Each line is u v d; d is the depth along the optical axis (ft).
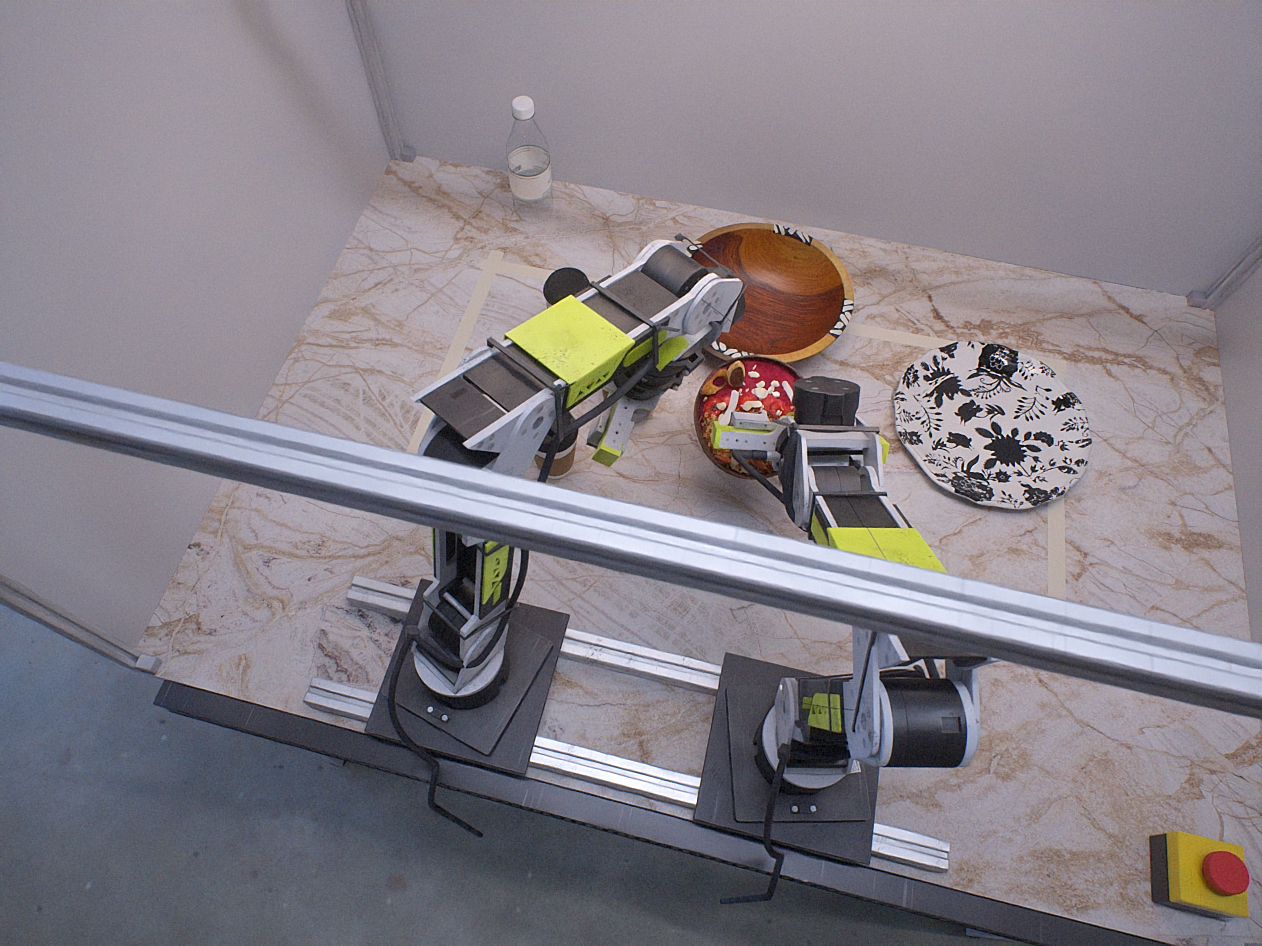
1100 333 4.024
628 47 3.706
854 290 4.148
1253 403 3.624
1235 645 0.906
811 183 4.106
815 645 3.308
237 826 5.317
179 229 3.028
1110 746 3.122
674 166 4.224
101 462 2.894
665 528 0.975
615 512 0.983
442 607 2.707
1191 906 2.764
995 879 2.913
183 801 5.387
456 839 5.283
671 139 4.084
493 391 1.954
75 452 2.763
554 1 3.600
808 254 3.977
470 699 2.907
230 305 3.435
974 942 5.006
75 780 5.446
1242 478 3.590
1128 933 2.841
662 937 5.025
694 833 2.996
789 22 3.425
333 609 3.380
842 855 2.843
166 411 1.049
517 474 2.080
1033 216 3.948
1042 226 3.985
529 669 3.096
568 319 2.138
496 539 1.023
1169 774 3.074
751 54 3.590
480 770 3.098
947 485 3.552
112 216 2.697
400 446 3.735
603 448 2.708
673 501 3.605
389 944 5.008
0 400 1.057
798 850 2.969
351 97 4.022
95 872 5.188
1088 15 3.108
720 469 3.678
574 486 3.640
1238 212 3.656
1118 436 3.754
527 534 0.983
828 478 2.395
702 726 3.162
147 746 5.548
